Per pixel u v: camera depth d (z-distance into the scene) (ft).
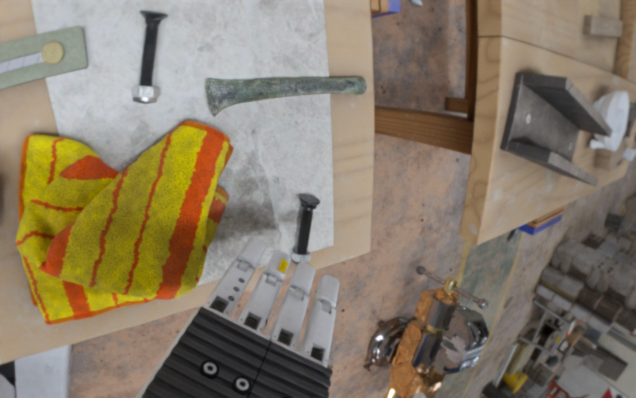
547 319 11.992
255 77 0.849
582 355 19.546
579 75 1.449
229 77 0.824
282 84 0.849
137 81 0.743
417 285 6.151
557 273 8.732
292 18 0.802
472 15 1.516
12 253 0.799
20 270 0.828
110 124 0.765
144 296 0.870
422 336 5.445
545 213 1.891
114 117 0.761
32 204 0.711
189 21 0.718
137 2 0.650
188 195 0.815
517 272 8.105
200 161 0.813
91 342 4.036
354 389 6.963
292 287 0.718
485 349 9.521
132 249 0.814
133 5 0.650
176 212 0.812
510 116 1.290
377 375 7.088
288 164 1.007
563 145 1.577
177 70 0.767
